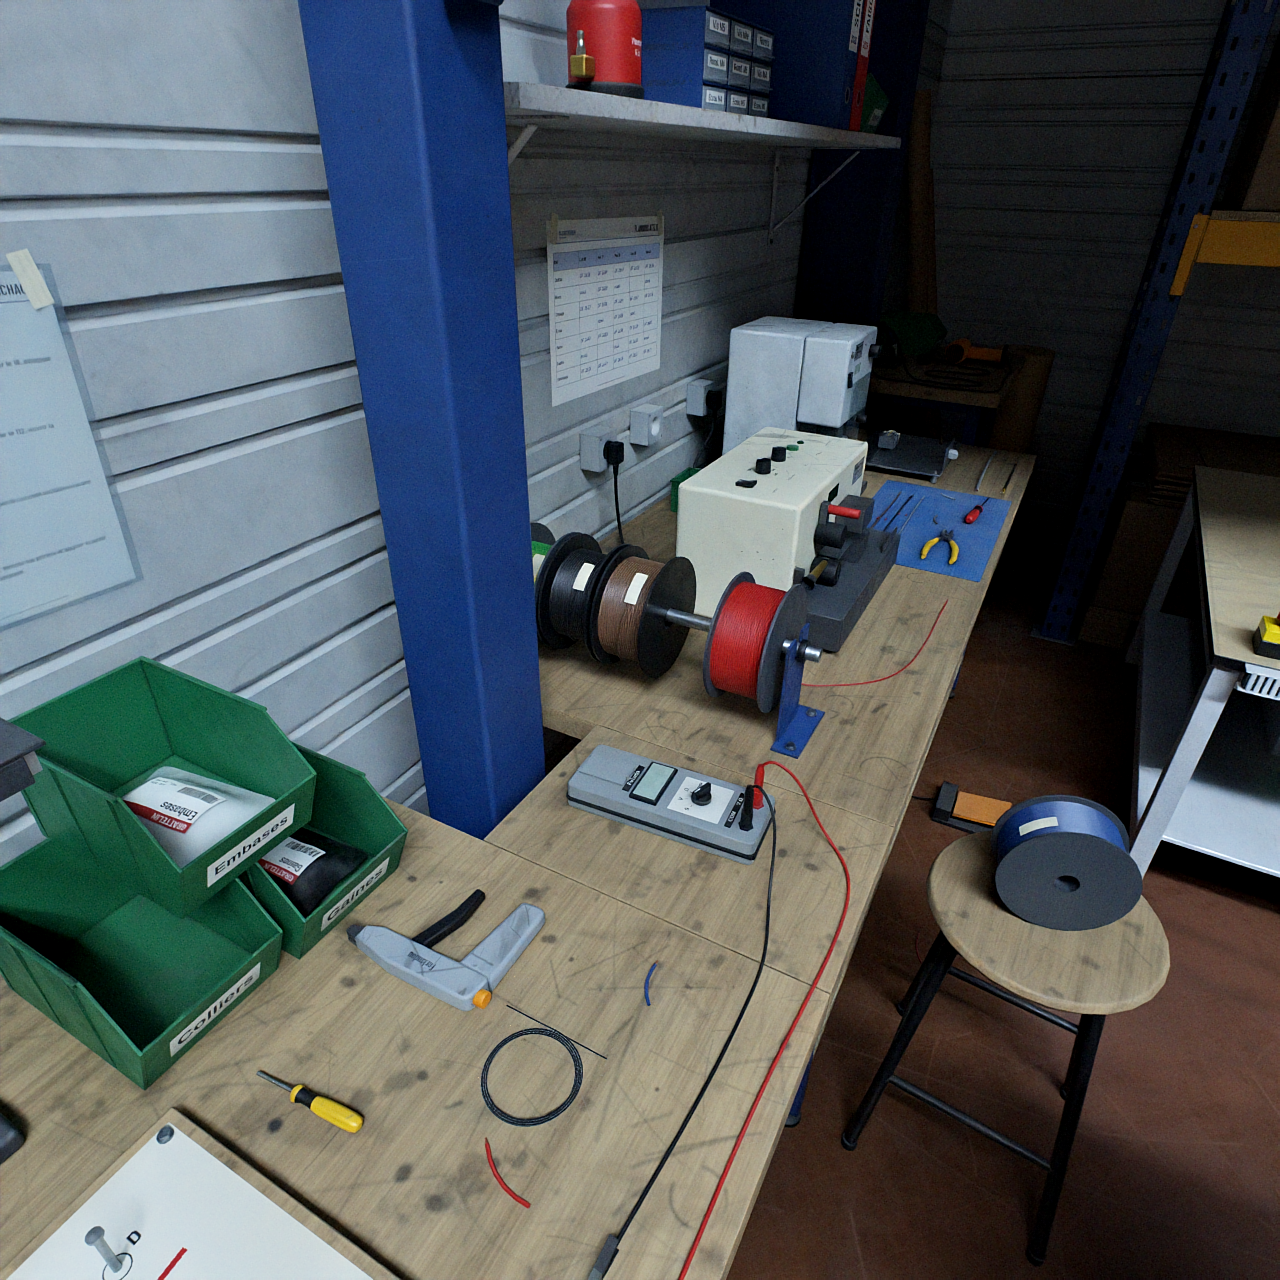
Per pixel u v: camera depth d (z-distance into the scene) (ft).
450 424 2.532
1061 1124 3.811
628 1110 2.208
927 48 9.801
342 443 3.436
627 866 2.976
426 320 2.390
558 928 2.730
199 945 2.632
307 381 3.218
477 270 2.445
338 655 3.733
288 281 3.060
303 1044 2.357
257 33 2.680
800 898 2.859
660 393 5.929
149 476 2.757
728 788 3.186
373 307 2.463
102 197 2.422
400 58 2.058
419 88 2.087
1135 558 9.032
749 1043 2.383
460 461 2.604
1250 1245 4.244
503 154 2.416
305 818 2.540
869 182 7.329
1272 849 5.684
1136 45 9.661
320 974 2.561
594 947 2.666
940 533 5.738
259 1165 2.073
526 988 2.529
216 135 2.670
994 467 7.057
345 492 3.520
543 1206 2.002
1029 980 3.493
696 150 5.465
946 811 6.856
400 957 2.535
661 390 5.955
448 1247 1.923
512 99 2.567
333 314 3.228
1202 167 7.191
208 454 2.934
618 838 3.099
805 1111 4.808
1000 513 6.092
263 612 3.321
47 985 2.221
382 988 2.521
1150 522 8.800
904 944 5.857
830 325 5.964
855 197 7.437
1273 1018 5.391
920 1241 4.235
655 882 2.912
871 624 4.588
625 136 4.691
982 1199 4.413
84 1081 2.253
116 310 2.554
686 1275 1.882
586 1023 2.430
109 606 2.735
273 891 2.457
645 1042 2.380
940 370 8.812
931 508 6.159
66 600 2.602
